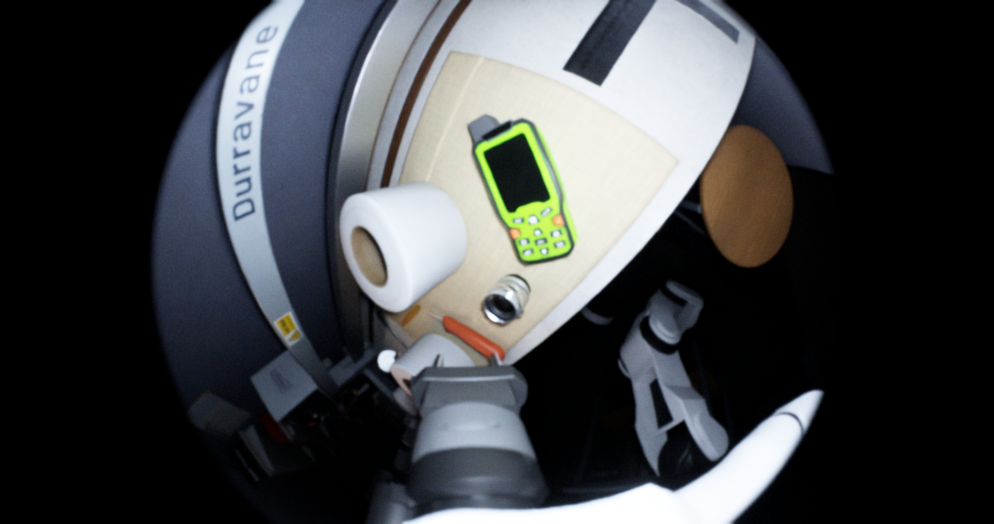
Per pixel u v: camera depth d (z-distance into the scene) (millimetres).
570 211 215
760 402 616
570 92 159
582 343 1309
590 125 168
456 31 160
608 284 891
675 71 97
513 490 66
